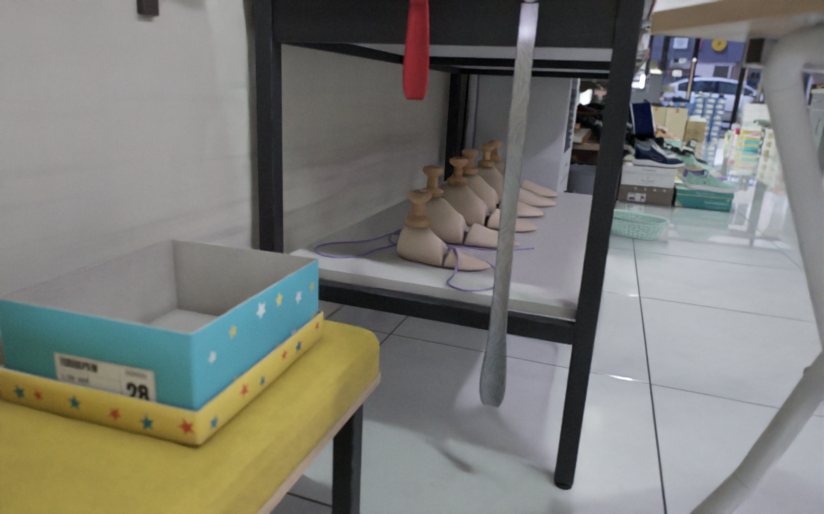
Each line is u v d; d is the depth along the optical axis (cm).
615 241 245.5
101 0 63.5
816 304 50.4
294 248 111.5
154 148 73.8
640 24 69.4
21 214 58.0
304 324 62.6
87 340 46.5
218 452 45.6
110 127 66.9
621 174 348.6
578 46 72.8
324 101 115.0
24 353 49.0
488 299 87.6
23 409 49.7
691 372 128.6
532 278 96.4
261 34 86.6
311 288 63.2
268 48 86.8
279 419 51.0
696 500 87.0
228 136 87.7
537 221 141.0
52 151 60.3
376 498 84.1
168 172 76.7
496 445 98.3
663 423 107.5
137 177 71.7
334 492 74.6
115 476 41.9
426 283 91.3
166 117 75.0
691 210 326.7
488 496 85.7
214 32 81.6
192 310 70.7
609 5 70.6
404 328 144.9
